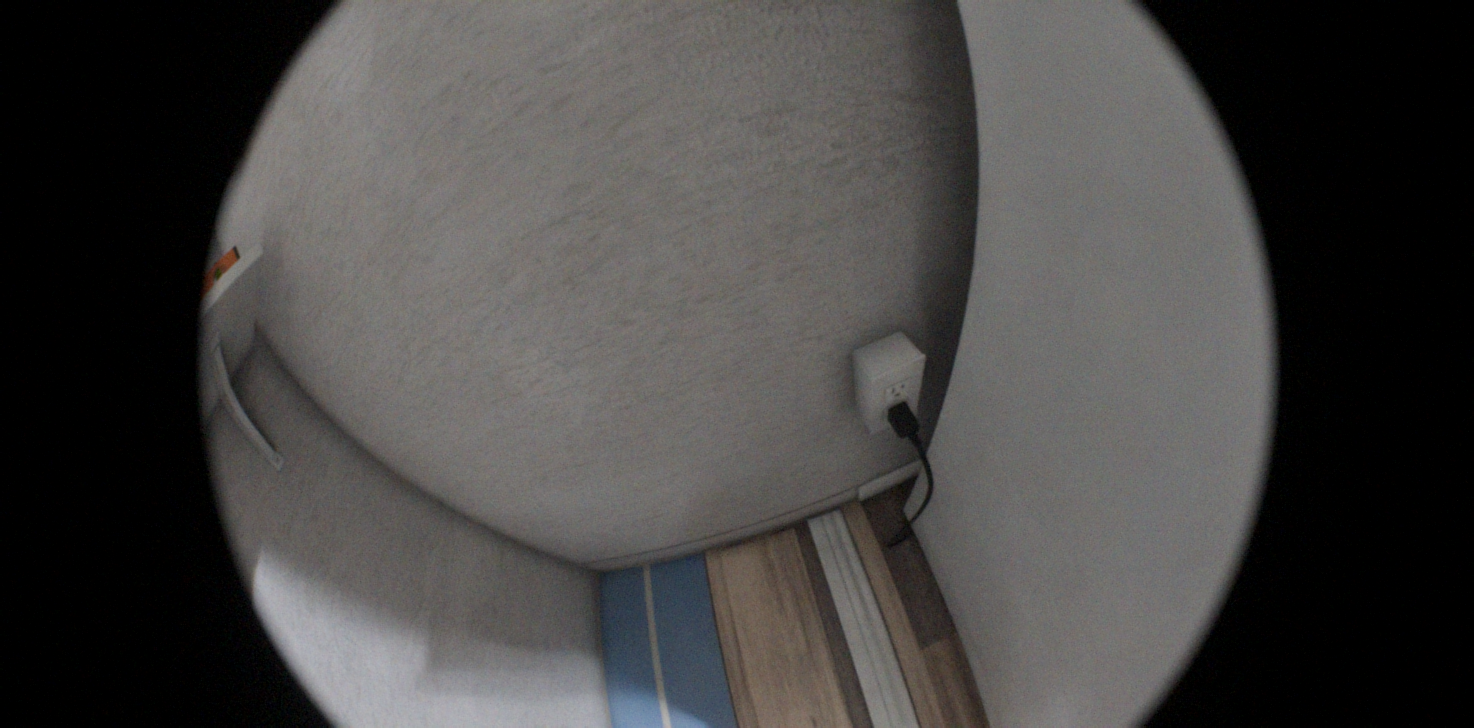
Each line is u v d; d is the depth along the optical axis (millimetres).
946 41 131
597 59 126
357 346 184
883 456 556
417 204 141
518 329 239
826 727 336
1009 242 142
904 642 422
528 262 205
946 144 197
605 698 468
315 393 183
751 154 191
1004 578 225
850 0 114
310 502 131
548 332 249
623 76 138
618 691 481
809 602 545
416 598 249
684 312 267
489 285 206
